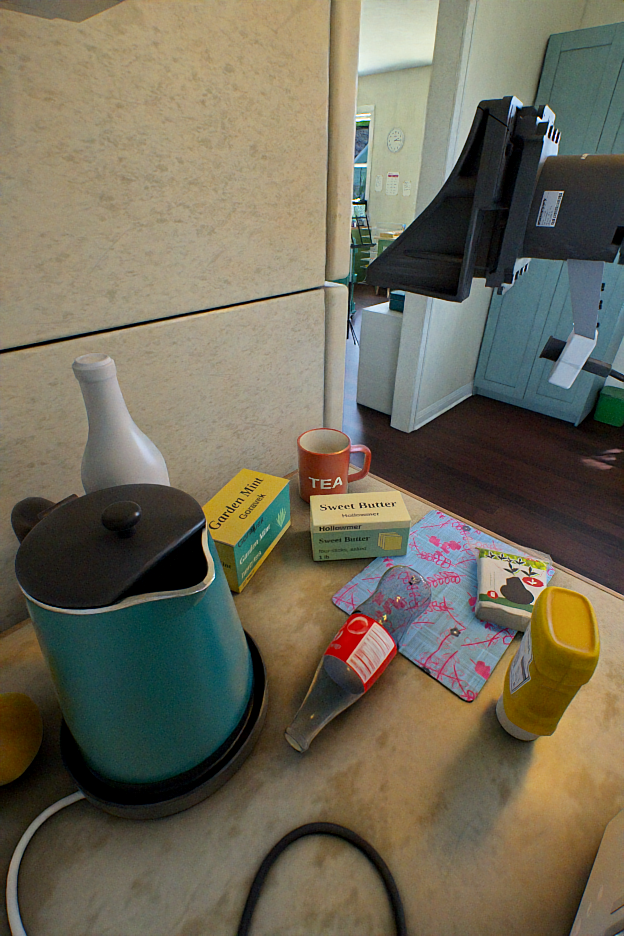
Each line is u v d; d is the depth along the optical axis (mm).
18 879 306
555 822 338
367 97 6058
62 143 378
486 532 621
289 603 511
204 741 332
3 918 290
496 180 238
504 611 474
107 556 264
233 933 286
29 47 341
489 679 435
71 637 254
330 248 666
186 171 463
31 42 341
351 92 578
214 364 585
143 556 268
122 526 264
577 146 2301
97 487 415
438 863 316
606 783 360
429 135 1988
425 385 2724
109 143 403
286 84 508
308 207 599
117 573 256
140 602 252
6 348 408
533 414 3030
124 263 453
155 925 288
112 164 411
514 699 360
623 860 247
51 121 367
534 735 381
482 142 245
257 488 568
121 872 310
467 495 2223
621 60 2061
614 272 2408
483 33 1851
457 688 425
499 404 3163
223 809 342
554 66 2230
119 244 443
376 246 6886
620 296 2426
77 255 419
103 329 465
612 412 2869
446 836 330
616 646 469
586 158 251
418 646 463
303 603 511
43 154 372
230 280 553
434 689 426
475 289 2720
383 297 6155
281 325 646
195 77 435
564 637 311
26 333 413
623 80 2083
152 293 487
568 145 2324
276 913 294
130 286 466
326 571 554
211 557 279
